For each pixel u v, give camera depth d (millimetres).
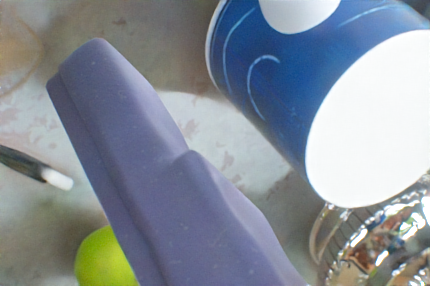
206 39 635
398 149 572
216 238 102
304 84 528
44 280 689
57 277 694
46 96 598
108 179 118
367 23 526
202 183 108
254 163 727
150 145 117
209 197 107
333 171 553
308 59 531
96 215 678
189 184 109
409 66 534
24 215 645
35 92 592
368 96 531
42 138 615
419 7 718
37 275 683
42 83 591
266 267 97
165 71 634
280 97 545
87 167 122
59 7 565
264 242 108
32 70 581
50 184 640
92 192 663
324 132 530
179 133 135
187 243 104
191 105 662
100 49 135
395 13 535
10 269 666
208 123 680
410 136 571
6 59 567
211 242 102
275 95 549
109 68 131
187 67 641
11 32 558
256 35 566
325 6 541
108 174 119
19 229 649
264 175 740
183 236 105
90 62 133
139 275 106
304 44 537
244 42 574
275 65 549
